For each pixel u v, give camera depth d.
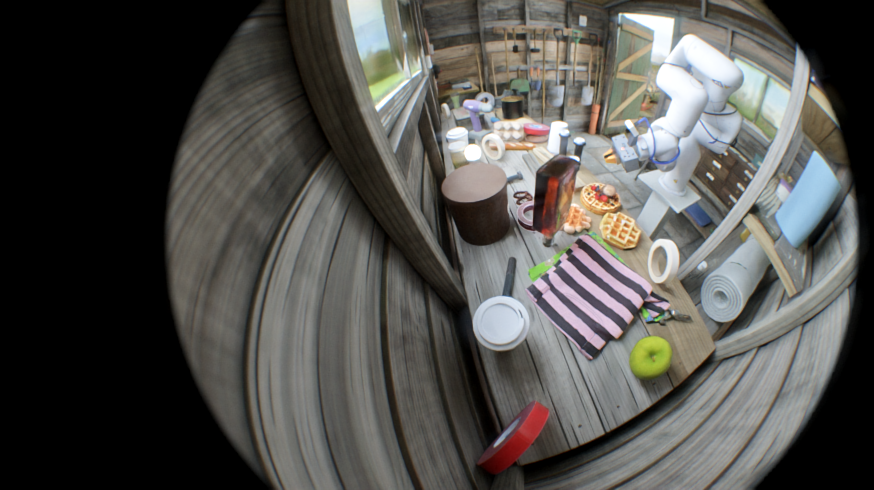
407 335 0.212
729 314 0.367
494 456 0.171
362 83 0.120
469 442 0.222
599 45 1.808
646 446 0.190
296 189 0.093
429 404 0.187
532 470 0.260
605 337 0.379
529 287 0.470
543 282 0.473
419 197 0.487
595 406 0.307
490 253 0.546
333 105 0.105
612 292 0.430
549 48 1.798
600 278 0.453
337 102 0.105
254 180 0.050
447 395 0.240
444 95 1.354
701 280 0.537
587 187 0.646
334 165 0.138
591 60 1.903
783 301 0.205
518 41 1.664
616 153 0.519
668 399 0.323
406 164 0.248
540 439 0.273
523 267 0.515
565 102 2.427
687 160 0.507
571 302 0.440
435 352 0.277
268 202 0.064
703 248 0.409
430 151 0.705
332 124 0.117
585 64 2.032
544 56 1.794
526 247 0.566
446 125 1.168
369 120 0.138
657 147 0.447
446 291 0.398
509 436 0.201
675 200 0.596
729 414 0.112
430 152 0.709
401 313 0.217
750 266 0.363
